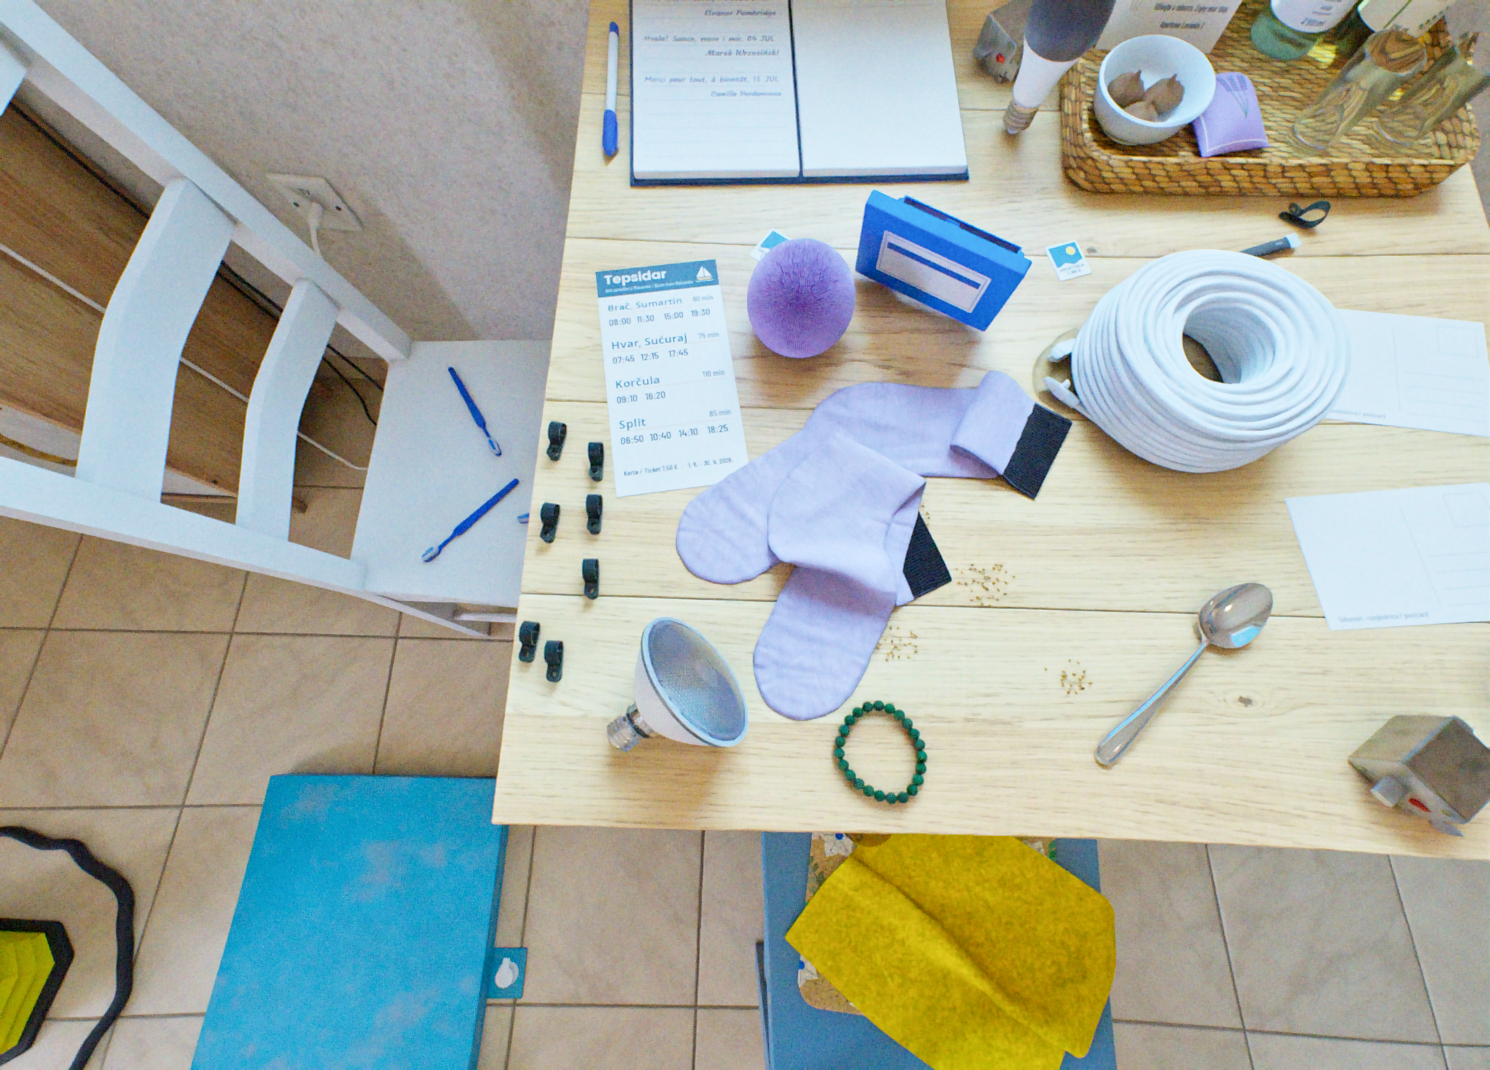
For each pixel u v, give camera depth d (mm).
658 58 500
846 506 409
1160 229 483
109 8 623
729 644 389
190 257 525
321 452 1215
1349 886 1062
